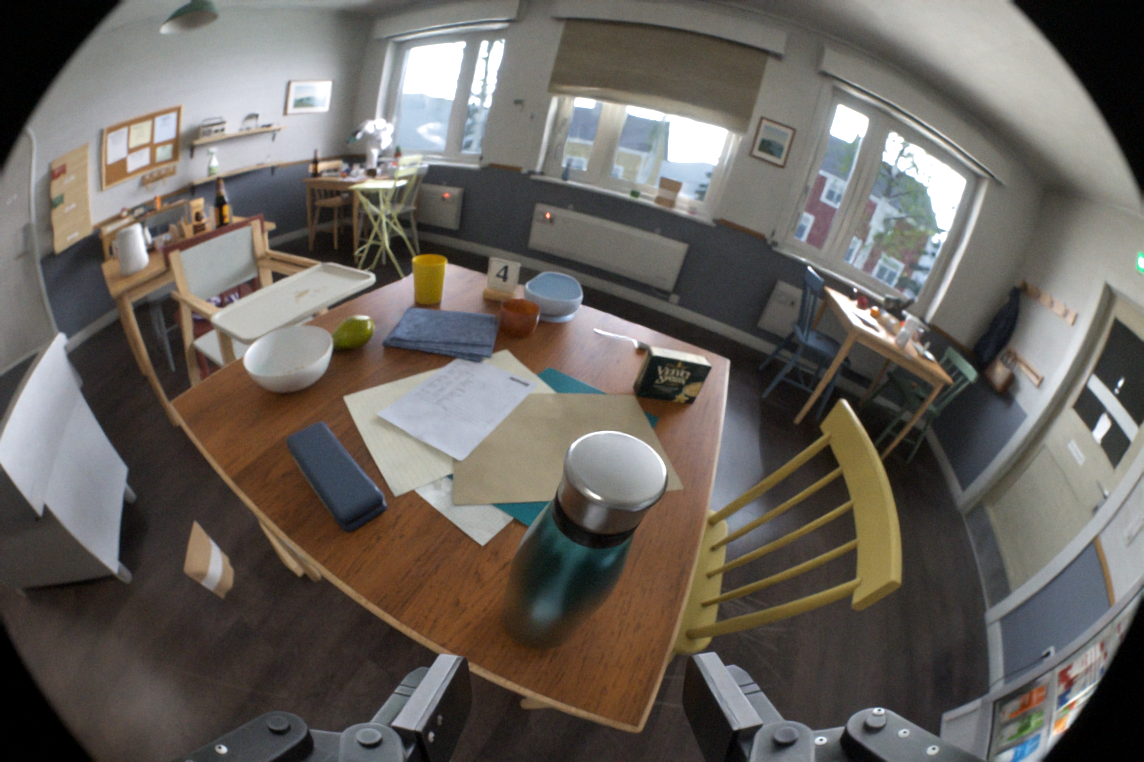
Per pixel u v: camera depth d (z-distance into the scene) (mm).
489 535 389
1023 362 1221
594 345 764
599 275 2962
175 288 1173
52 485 279
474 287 890
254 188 2315
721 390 724
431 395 548
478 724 665
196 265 694
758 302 2566
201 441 369
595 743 663
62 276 793
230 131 1714
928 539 1384
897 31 657
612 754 638
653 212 2511
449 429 501
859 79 1235
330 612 808
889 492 400
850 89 1351
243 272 879
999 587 942
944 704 569
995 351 1567
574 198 2667
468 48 2212
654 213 2512
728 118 1871
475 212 3034
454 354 635
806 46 1306
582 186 2561
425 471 438
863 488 459
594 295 2906
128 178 1041
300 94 2076
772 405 2131
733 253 2448
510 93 2290
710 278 2623
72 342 1071
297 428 440
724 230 2381
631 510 150
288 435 427
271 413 447
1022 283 1268
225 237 753
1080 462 604
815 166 1940
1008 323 1412
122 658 311
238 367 501
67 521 308
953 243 1667
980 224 1367
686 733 695
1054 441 882
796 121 1710
